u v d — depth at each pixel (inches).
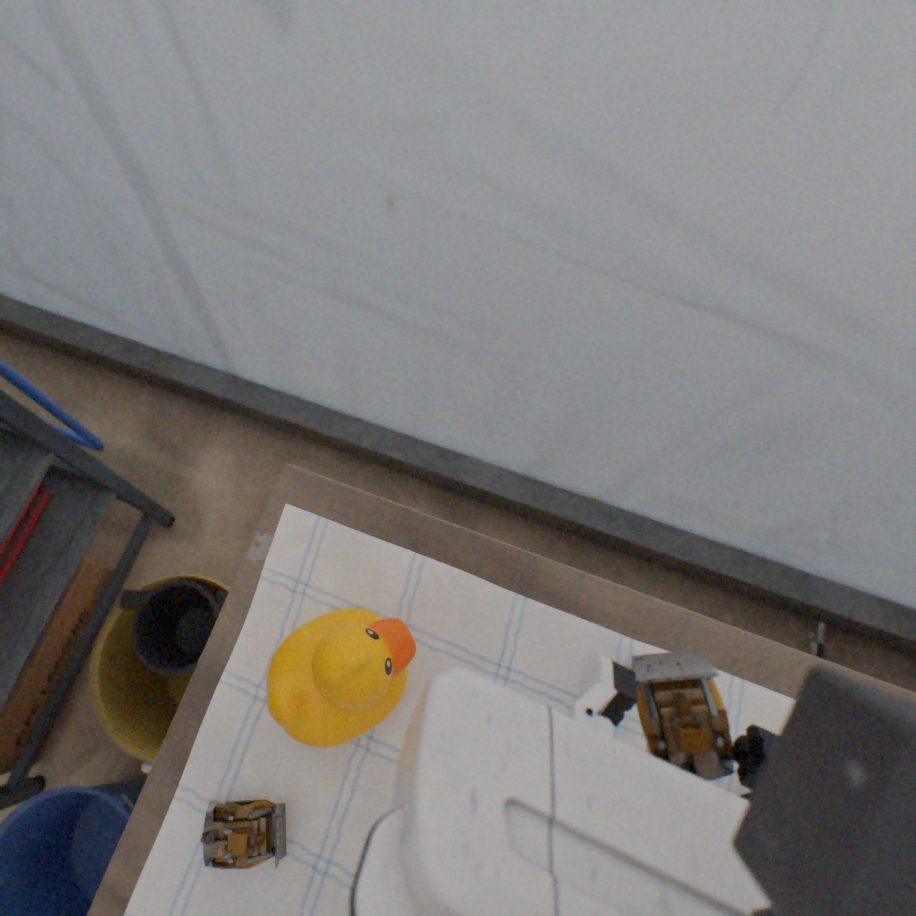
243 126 26.03
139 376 56.91
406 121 22.52
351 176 26.15
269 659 15.03
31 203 39.51
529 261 26.74
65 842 43.60
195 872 13.47
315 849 13.49
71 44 25.39
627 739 13.92
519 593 15.34
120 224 37.65
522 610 15.15
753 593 46.79
